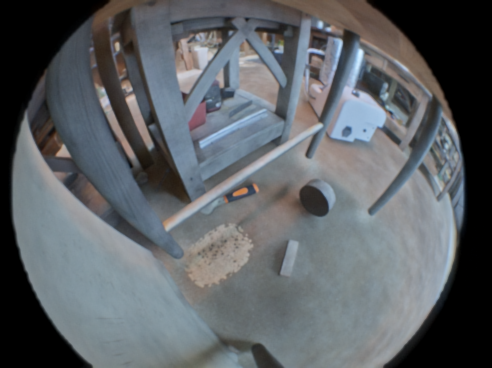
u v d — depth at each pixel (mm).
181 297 484
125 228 664
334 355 325
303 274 566
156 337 182
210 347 314
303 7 172
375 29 77
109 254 250
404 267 489
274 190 783
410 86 542
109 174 166
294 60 517
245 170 504
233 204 743
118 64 2048
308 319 459
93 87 95
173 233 664
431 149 1217
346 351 319
